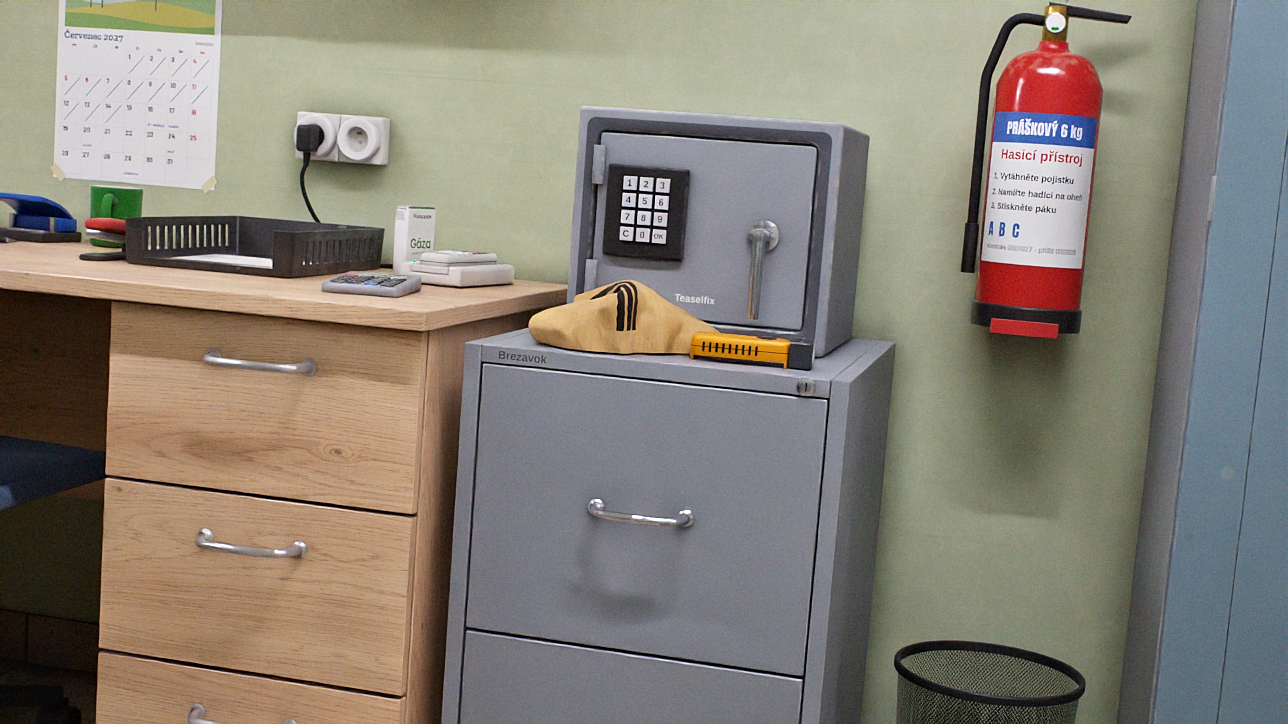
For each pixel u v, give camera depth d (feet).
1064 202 7.120
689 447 6.198
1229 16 5.907
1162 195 7.522
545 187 8.229
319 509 6.432
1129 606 7.733
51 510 9.094
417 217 8.017
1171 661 6.101
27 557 9.160
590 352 6.350
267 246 8.382
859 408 6.455
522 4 8.167
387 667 6.426
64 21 8.785
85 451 7.824
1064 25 7.158
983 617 7.904
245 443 6.482
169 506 6.591
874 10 7.755
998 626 7.890
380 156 8.326
